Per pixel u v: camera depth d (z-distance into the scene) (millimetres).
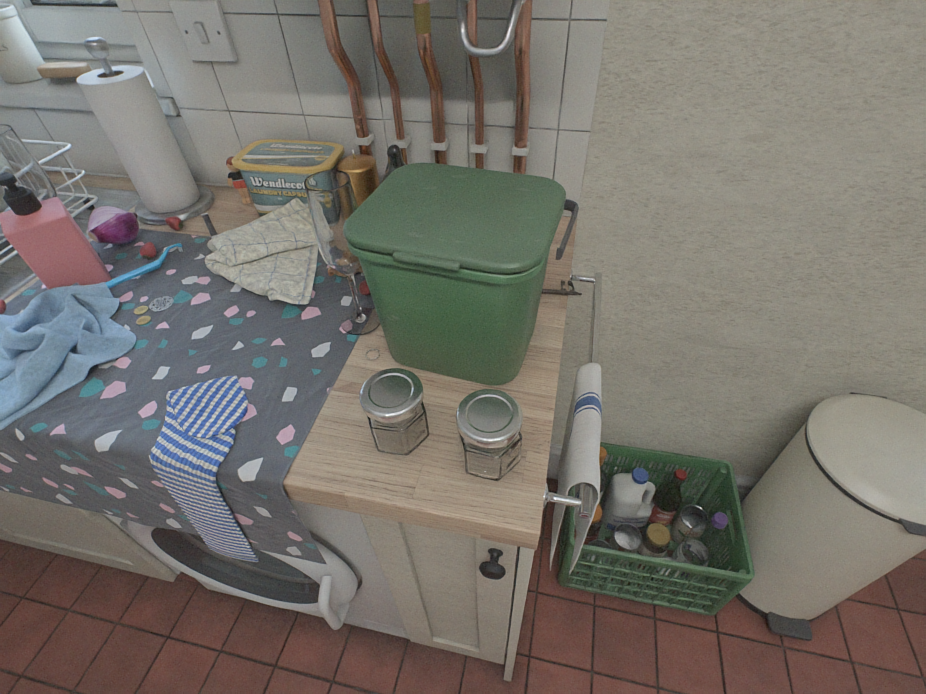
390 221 512
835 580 1021
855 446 901
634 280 972
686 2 649
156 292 765
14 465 662
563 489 719
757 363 1053
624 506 1275
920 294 864
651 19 670
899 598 1258
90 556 1185
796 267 879
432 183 570
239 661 1197
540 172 850
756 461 1284
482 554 645
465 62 753
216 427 566
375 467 534
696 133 759
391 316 568
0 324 688
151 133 832
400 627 1143
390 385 513
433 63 711
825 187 773
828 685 1132
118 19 1001
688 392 1160
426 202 538
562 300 726
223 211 942
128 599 1306
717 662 1170
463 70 761
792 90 692
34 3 1052
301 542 630
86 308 716
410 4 714
